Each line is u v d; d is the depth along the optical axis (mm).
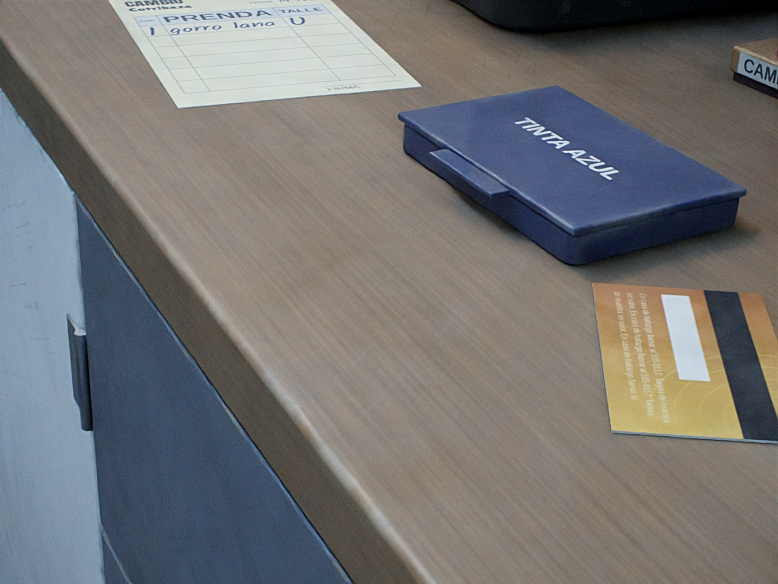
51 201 621
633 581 334
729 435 387
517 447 379
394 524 348
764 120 595
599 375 413
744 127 587
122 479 603
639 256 480
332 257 469
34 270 686
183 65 618
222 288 447
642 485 367
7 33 644
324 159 538
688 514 357
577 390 405
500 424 388
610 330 434
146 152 536
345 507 366
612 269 471
